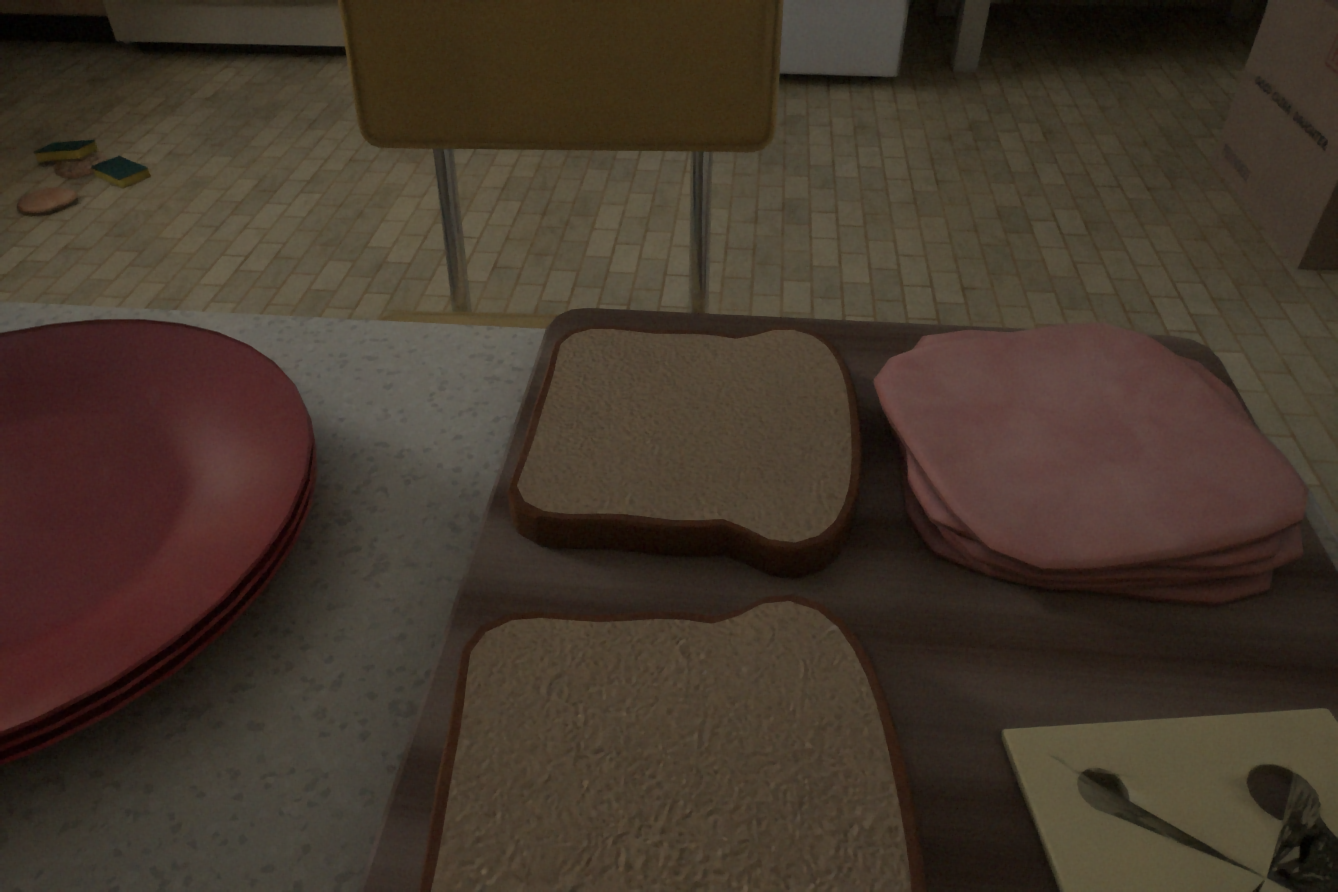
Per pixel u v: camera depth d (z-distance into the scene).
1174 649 0.276
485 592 0.296
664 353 0.365
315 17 2.706
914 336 0.393
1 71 2.783
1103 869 0.226
